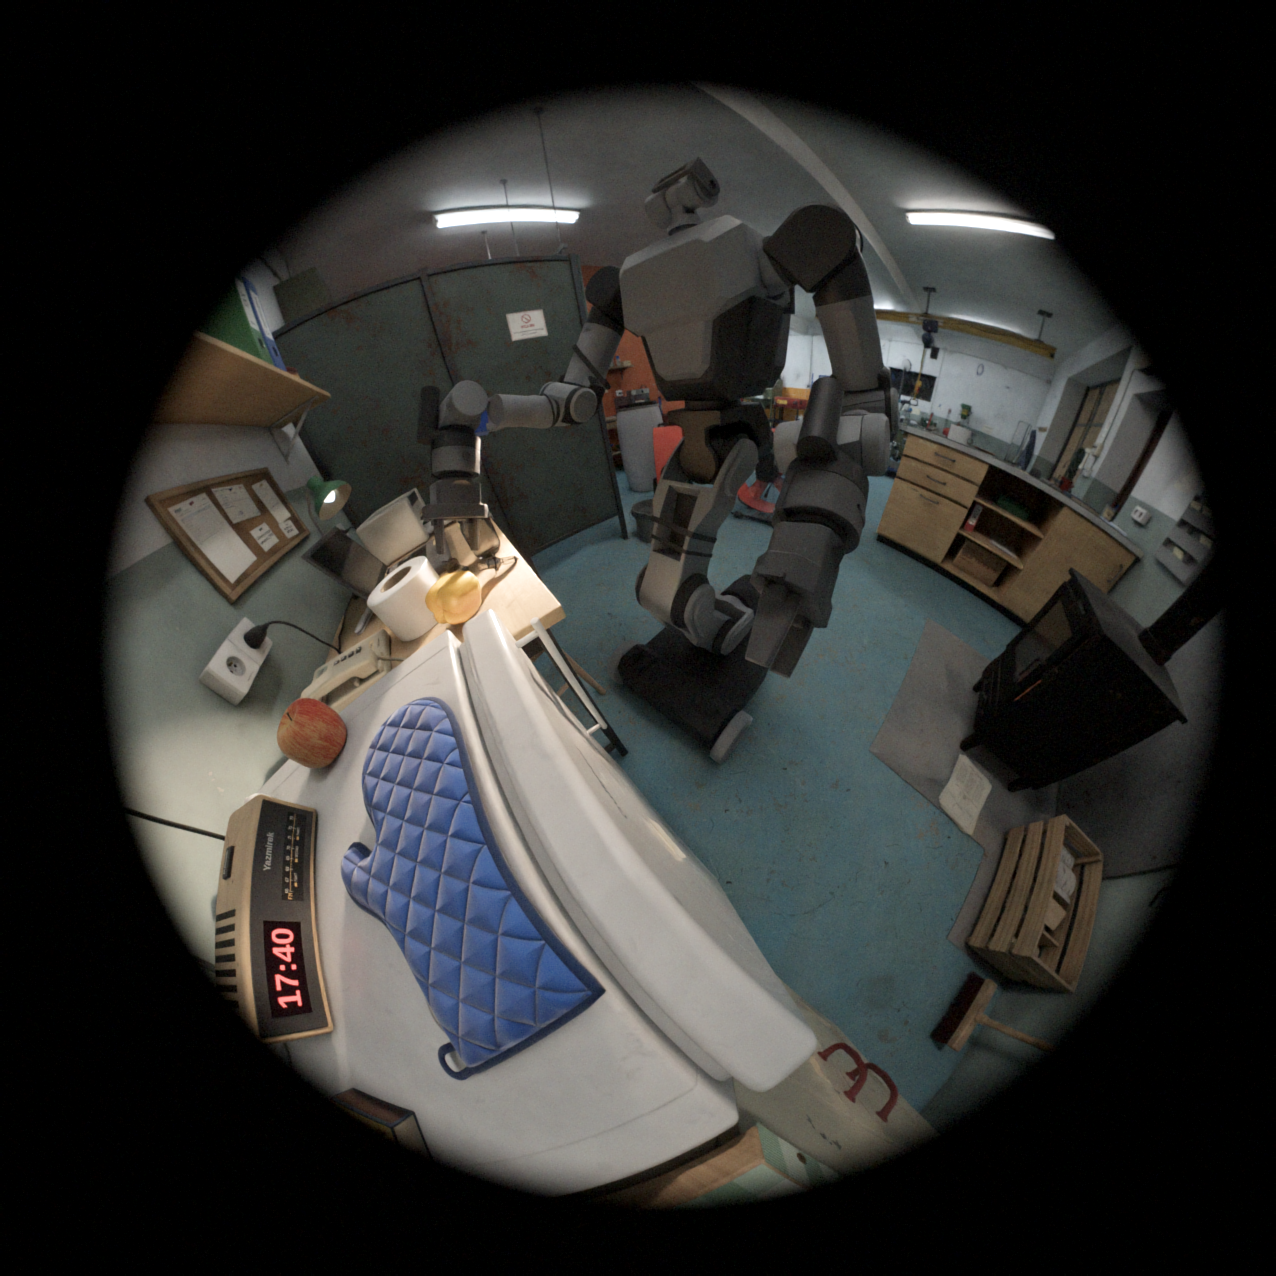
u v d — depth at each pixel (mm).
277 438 299
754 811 810
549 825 148
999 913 298
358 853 103
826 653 1192
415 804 127
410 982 63
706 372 327
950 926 381
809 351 4200
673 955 96
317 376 342
